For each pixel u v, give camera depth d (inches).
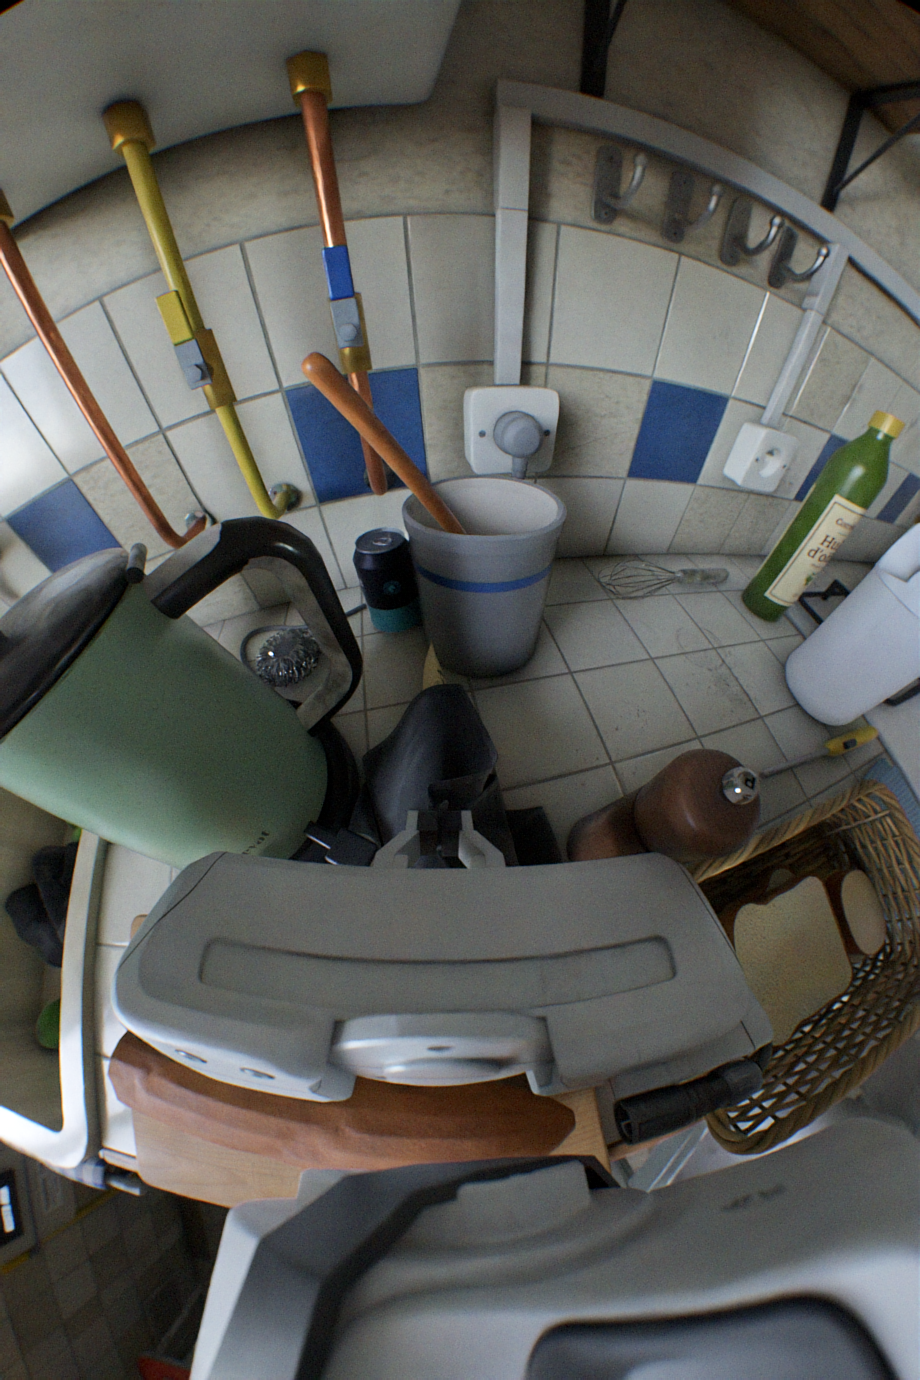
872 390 7.22
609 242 4.71
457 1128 3.65
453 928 3.51
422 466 11.18
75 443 6.07
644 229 4.31
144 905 7.79
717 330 6.75
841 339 5.73
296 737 7.77
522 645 11.17
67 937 6.39
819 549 9.84
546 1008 2.56
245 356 6.31
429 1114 3.89
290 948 3.02
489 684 12.22
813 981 4.69
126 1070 3.48
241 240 3.58
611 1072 2.00
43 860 10.58
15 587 8.69
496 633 10.13
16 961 8.55
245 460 7.43
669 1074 2.02
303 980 2.76
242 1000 2.30
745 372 8.00
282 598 14.99
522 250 4.89
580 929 3.46
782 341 6.56
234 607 14.55
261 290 4.88
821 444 10.42
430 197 3.71
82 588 3.02
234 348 6.00
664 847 4.55
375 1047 1.99
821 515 8.98
